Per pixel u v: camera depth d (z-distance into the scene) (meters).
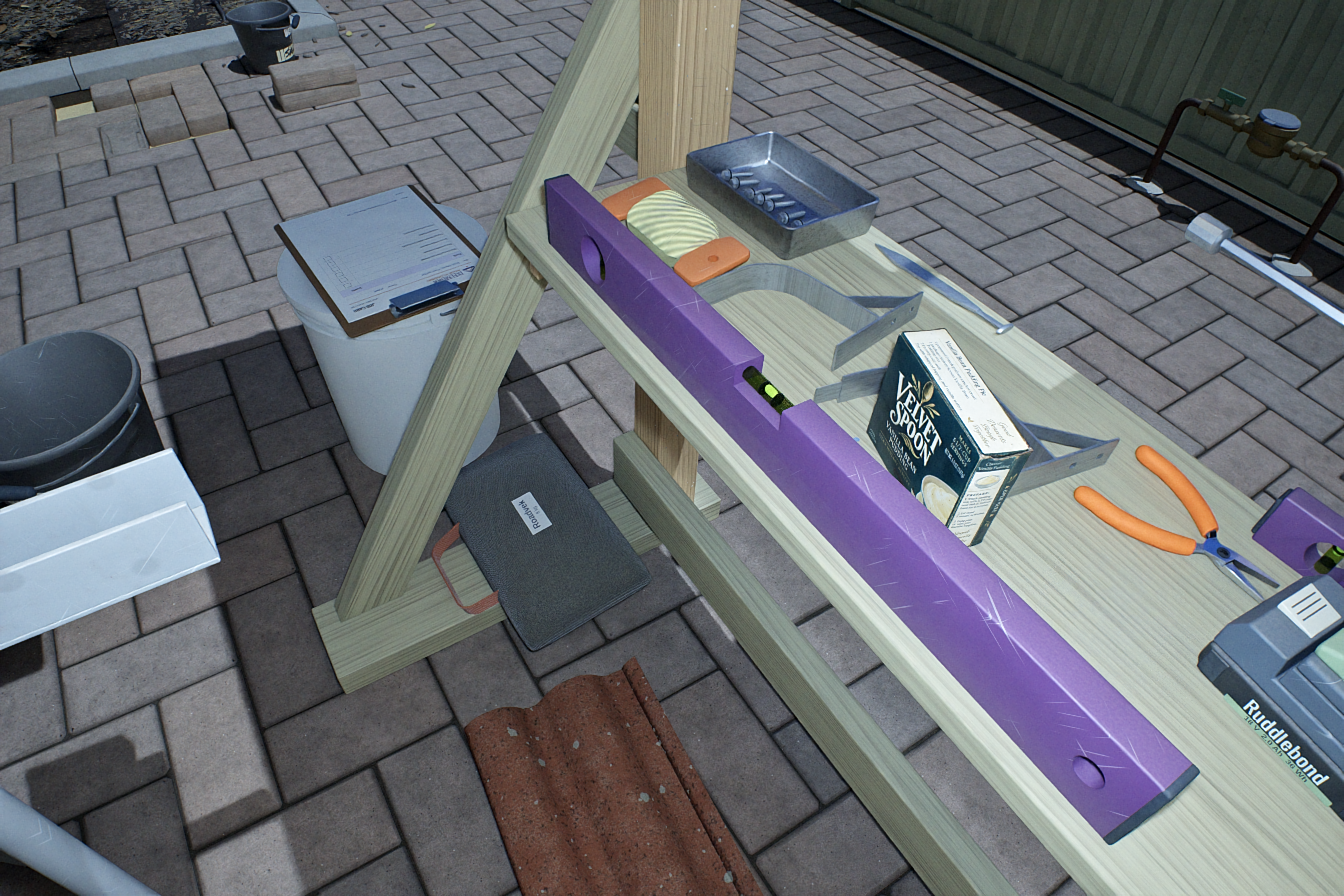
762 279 0.674
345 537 1.259
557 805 0.959
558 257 0.704
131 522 0.302
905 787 0.829
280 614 1.158
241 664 1.107
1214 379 1.610
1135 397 1.567
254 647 1.120
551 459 1.217
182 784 0.982
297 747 1.025
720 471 0.561
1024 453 0.438
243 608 1.162
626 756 0.992
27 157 2.085
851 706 0.891
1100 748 0.359
